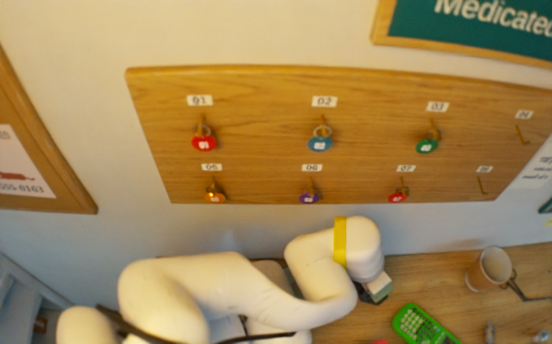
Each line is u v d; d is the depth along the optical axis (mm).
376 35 366
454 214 750
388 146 520
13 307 1064
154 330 316
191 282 399
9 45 355
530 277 884
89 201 639
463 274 894
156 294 348
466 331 803
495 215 768
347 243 524
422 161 553
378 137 503
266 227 765
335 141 509
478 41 364
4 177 550
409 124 481
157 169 555
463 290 867
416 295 861
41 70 395
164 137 491
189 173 564
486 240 892
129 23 358
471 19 341
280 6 354
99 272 1024
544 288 863
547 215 795
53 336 1388
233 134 491
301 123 477
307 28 377
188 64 412
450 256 924
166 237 802
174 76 403
